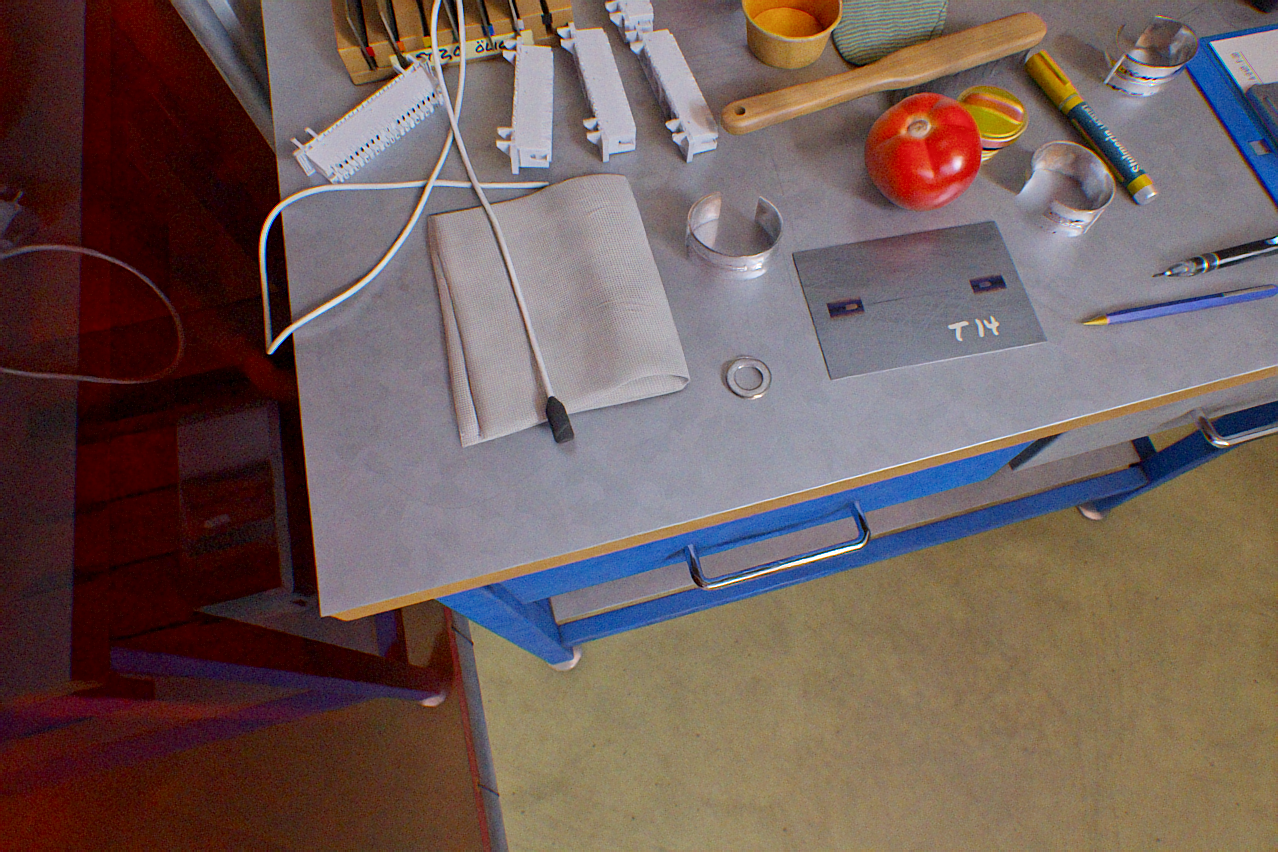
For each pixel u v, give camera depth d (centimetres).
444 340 50.2
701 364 49.7
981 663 126.8
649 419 48.2
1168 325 51.0
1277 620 129.7
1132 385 49.3
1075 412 48.6
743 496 46.3
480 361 48.9
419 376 49.2
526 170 55.6
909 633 128.7
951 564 133.1
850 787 119.6
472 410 47.8
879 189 52.4
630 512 45.9
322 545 45.0
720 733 122.6
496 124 57.2
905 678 125.9
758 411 48.4
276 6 61.9
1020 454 67.4
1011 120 52.5
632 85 58.8
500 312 50.2
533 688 125.0
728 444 47.6
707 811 118.2
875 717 123.6
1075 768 120.7
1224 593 131.4
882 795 119.2
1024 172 54.0
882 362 49.7
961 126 49.0
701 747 121.7
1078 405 48.7
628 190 53.9
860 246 53.1
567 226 51.8
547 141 53.4
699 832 117.1
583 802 118.6
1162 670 126.5
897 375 49.5
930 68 55.0
